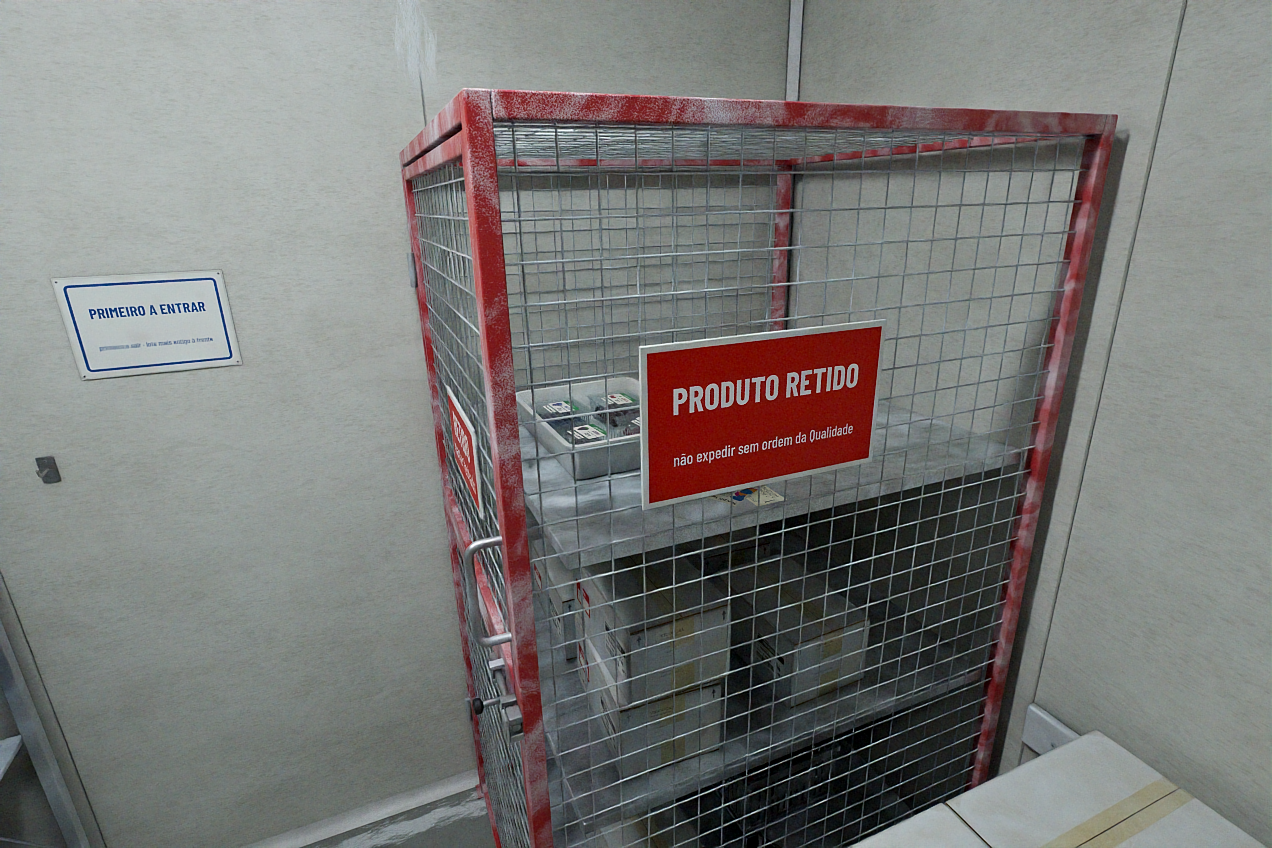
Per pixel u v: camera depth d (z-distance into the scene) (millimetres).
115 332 1406
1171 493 1116
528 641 912
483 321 768
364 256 1557
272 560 1677
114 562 1537
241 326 1499
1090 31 1128
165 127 1343
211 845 1838
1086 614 1287
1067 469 1279
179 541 1579
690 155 1587
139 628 1600
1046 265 1259
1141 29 1058
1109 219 1143
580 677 1424
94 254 1357
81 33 1253
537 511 1076
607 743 1252
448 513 1683
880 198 1623
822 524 2037
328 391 1612
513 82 1574
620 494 1126
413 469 1752
